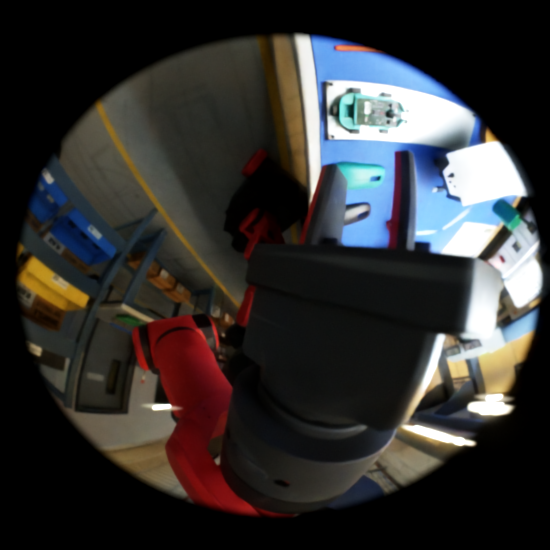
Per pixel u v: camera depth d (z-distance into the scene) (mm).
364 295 51
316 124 223
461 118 147
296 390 57
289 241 1631
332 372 55
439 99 135
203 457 74
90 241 785
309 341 63
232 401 65
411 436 2508
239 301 2728
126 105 527
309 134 239
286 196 1030
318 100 188
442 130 184
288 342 69
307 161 285
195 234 1502
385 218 389
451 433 287
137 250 1429
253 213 1007
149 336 212
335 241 83
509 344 1716
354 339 52
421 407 641
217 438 270
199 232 1485
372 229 422
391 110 174
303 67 142
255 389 77
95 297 685
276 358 71
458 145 197
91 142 635
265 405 64
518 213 221
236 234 1185
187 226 1415
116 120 584
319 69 143
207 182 1089
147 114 623
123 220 1269
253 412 60
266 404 63
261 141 877
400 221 57
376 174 283
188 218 1343
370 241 460
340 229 99
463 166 173
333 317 59
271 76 551
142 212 1232
